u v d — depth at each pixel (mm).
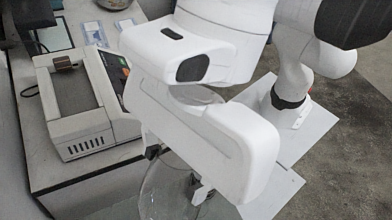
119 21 1074
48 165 727
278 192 1556
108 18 1096
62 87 754
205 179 295
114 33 1048
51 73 783
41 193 699
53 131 642
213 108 272
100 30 1050
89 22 1063
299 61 904
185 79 227
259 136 256
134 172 829
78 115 672
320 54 822
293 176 1620
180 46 224
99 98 706
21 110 819
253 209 1490
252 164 248
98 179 773
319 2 267
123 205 801
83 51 801
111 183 819
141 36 231
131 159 757
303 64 964
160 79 215
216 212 808
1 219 519
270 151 263
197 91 312
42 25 851
